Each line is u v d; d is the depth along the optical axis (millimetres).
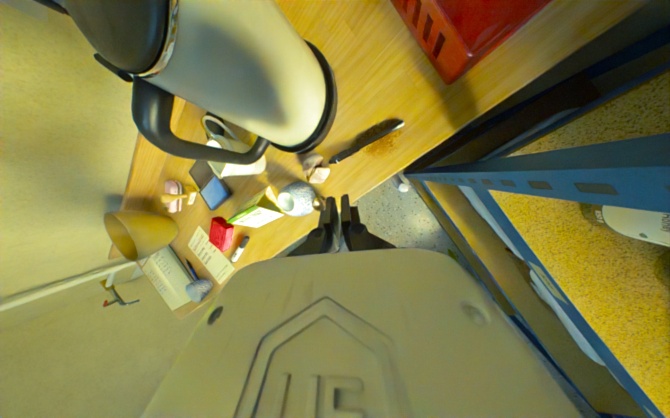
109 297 1063
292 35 164
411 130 234
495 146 497
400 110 232
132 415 927
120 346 1002
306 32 250
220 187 406
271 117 186
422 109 223
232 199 423
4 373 781
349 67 241
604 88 404
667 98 165
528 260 260
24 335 843
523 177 153
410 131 235
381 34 217
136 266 1032
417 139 235
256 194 380
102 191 472
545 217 216
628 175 91
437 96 214
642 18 321
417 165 1019
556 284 235
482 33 183
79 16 105
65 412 821
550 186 135
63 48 252
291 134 235
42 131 311
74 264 677
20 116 284
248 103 157
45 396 810
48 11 226
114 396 917
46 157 344
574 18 164
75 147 355
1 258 484
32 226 451
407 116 231
